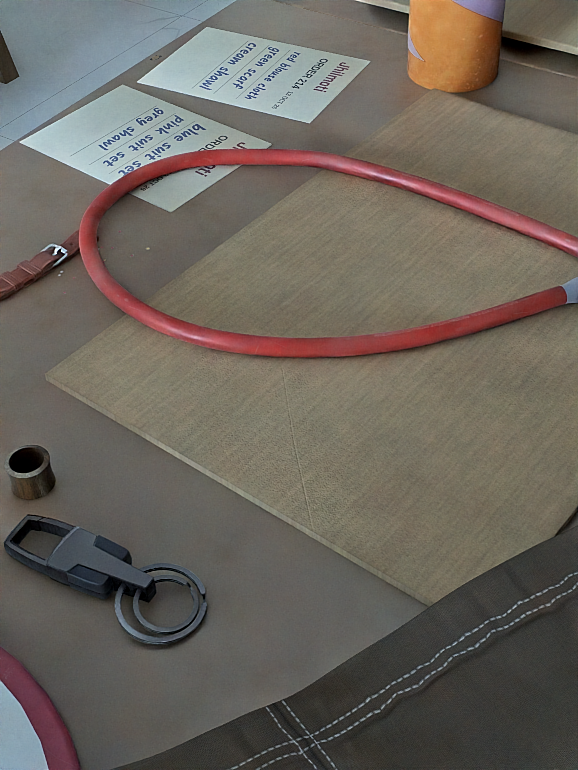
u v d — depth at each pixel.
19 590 0.429
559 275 0.556
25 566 0.438
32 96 2.276
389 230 0.590
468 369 0.507
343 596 0.422
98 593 0.421
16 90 2.298
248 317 0.540
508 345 0.518
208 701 0.391
